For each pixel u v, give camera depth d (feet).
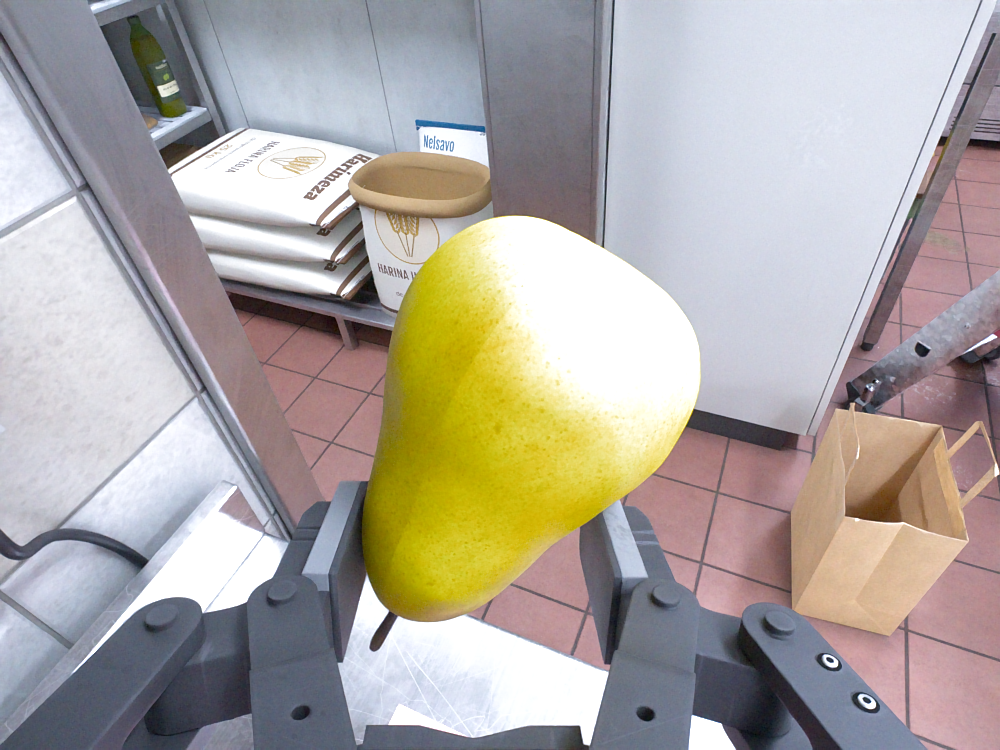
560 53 3.430
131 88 7.299
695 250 4.255
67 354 1.089
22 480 1.067
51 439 1.097
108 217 1.089
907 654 3.971
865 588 3.811
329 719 0.270
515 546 0.411
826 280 4.016
